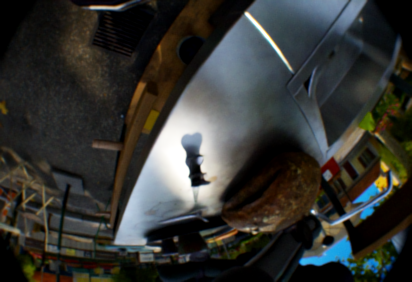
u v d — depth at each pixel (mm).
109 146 164
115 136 951
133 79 721
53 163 839
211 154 121
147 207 164
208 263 63
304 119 130
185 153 111
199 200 188
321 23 53
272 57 71
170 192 149
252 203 158
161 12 490
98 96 694
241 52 66
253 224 161
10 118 365
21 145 538
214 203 216
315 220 58
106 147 161
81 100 652
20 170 651
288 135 141
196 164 122
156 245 371
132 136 154
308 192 128
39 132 596
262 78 81
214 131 103
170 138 96
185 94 76
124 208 161
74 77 533
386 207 131
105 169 1148
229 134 110
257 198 154
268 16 50
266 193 144
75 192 1150
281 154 148
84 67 529
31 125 522
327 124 276
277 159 148
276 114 110
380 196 103
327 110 279
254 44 63
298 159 139
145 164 106
